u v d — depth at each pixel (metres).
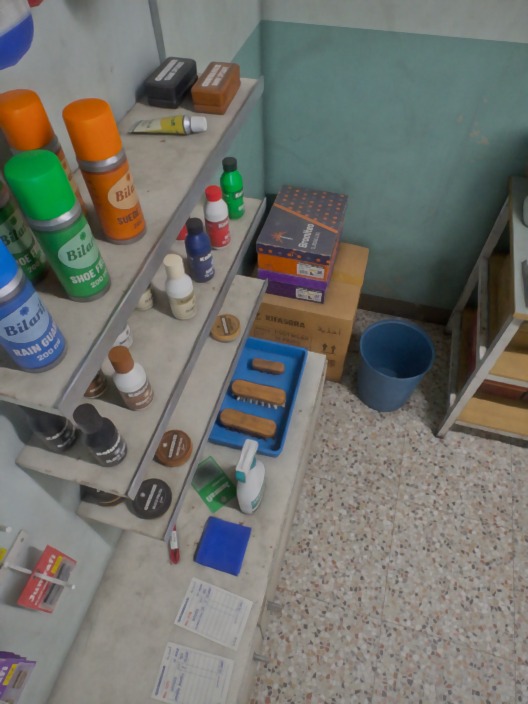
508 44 1.232
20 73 0.536
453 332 1.922
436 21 1.236
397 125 1.480
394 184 1.645
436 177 1.580
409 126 1.472
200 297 0.854
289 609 1.481
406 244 1.835
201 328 0.812
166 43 0.872
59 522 0.833
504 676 1.367
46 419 0.618
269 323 1.774
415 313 2.125
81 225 0.451
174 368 0.764
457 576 1.525
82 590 0.982
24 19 0.389
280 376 1.374
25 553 0.752
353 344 2.085
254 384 1.308
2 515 0.676
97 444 0.606
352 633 1.439
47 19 0.557
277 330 1.794
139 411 0.719
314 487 1.709
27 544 0.752
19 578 0.751
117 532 1.094
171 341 0.797
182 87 0.758
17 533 0.720
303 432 1.271
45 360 0.452
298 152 1.651
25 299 0.398
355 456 1.776
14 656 0.704
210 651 0.981
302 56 1.397
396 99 1.419
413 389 1.765
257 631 1.018
